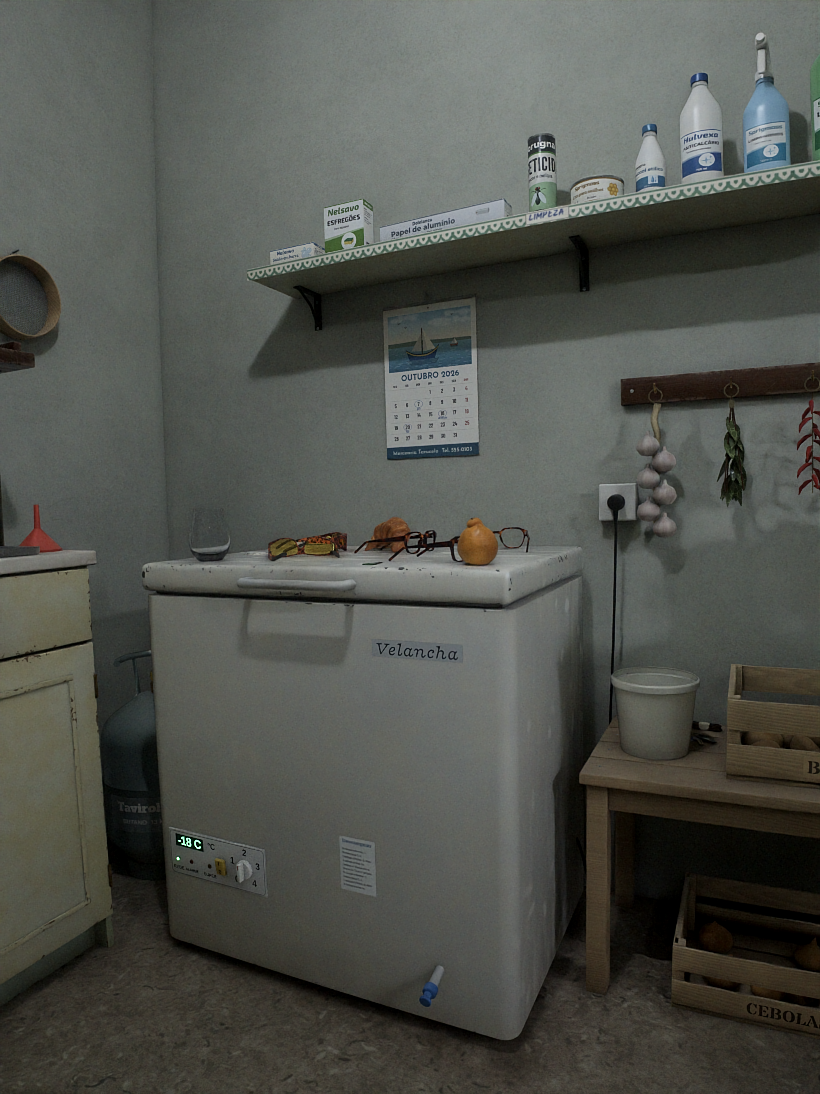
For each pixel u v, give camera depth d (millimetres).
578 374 1667
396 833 1253
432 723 1208
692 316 1551
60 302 1818
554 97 1642
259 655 1354
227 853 1422
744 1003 1242
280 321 2009
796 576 1500
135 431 2119
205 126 2077
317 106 1912
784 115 1305
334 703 1289
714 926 1437
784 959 1411
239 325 2071
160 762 1488
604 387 1644
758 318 1495
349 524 1959
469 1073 1163
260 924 1403
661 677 1494
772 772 1227
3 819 1289
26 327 1779
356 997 1361
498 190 1716
